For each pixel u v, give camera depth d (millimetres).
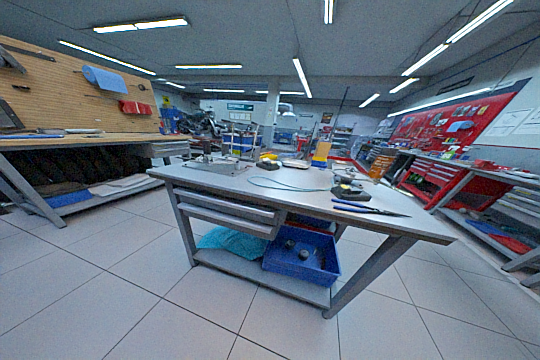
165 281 829
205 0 2122
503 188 1661
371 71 3866
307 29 2515
